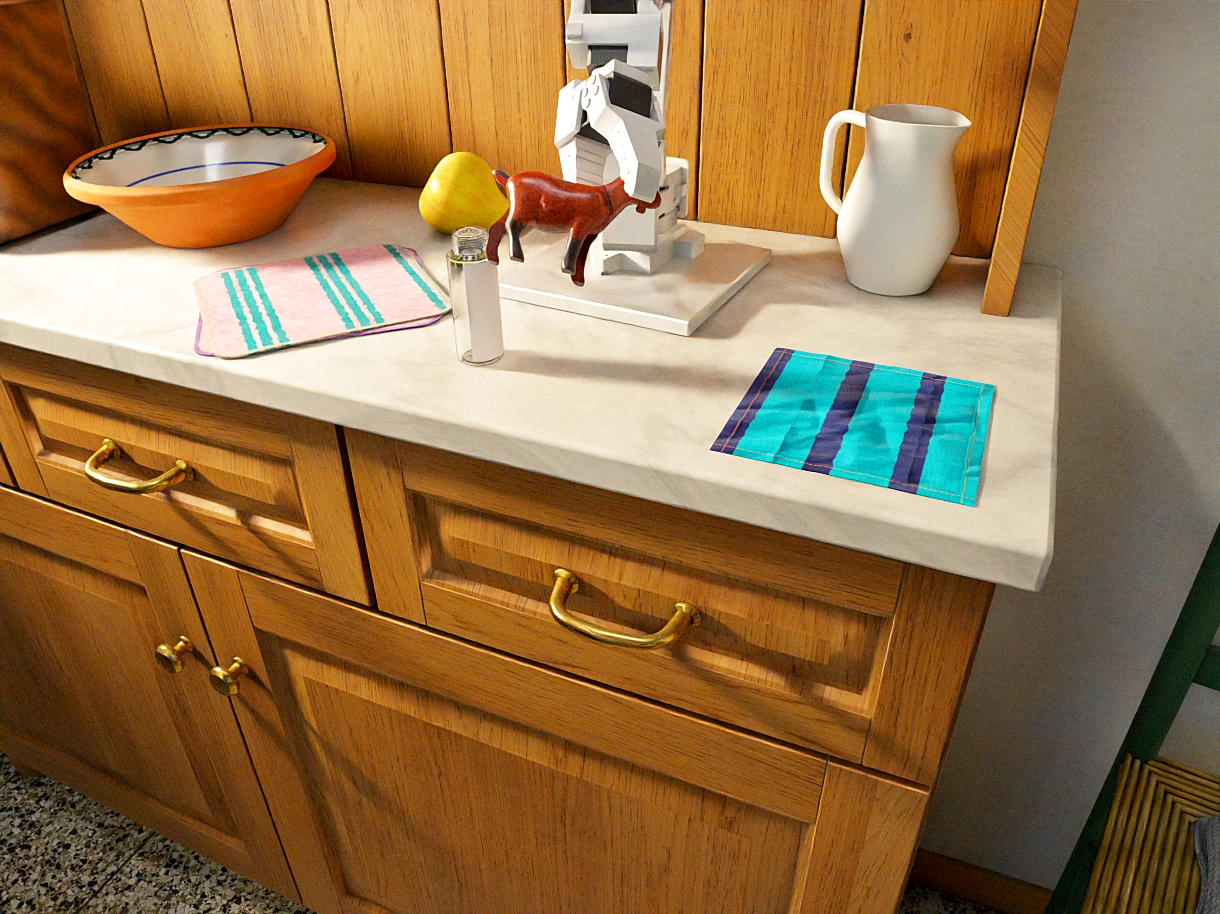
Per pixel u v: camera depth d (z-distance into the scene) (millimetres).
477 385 639
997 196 803
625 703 698
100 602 986
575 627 610
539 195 538
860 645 584
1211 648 859
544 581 668
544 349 686
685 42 849
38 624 1088
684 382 638
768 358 668
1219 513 873
